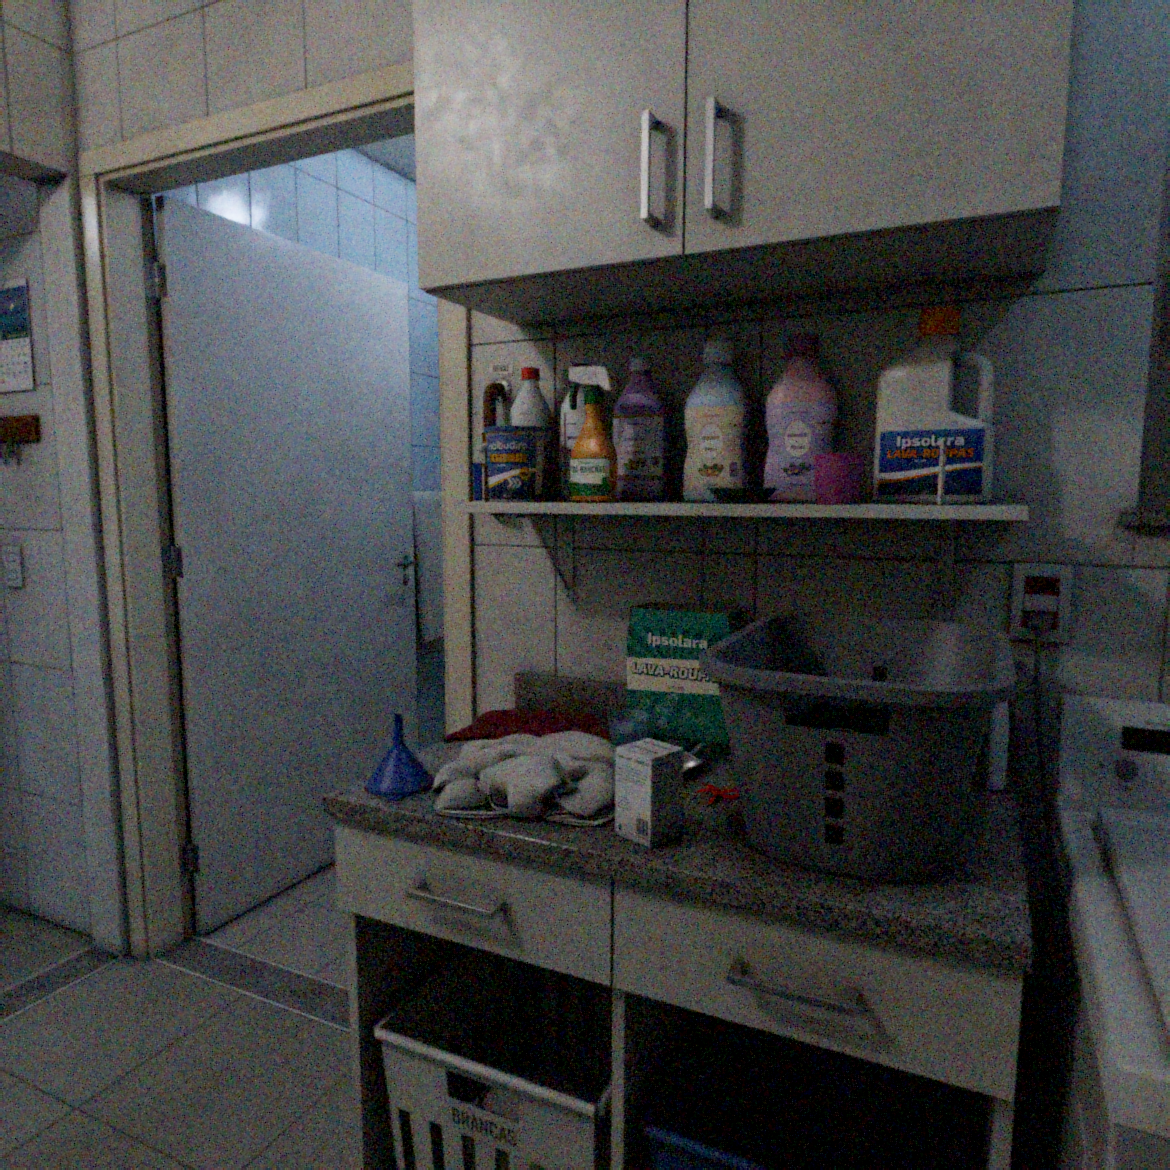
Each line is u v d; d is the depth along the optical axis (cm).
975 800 117.2
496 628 170.0
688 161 110.7
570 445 146.2
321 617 280.3
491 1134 119.0
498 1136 118.5
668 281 126.1
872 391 133.4
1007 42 93.4
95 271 210.5
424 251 130.4
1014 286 123.2
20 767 250.7
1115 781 110.5
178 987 219.1
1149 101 113.9
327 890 272.7
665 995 99.5
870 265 117.1
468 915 111.5
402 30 164.9
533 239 121.9
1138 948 77.3
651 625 140.6
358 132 179.2
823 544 139.4
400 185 330.9
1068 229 119.5
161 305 224.0
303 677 274.3
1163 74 112.9
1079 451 121.8
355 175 307.6
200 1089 181.8
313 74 175.5
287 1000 213.6
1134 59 114.1
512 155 122.0
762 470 142.6
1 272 229.4
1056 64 91.7
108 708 225.4
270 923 251.8
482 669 172.6
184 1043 196.9
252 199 265.9
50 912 251.8
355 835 119.0
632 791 102.4
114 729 227.3
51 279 215.7
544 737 128.3
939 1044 86.0
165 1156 163.4
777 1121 143.9
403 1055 124.4
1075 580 123.8
